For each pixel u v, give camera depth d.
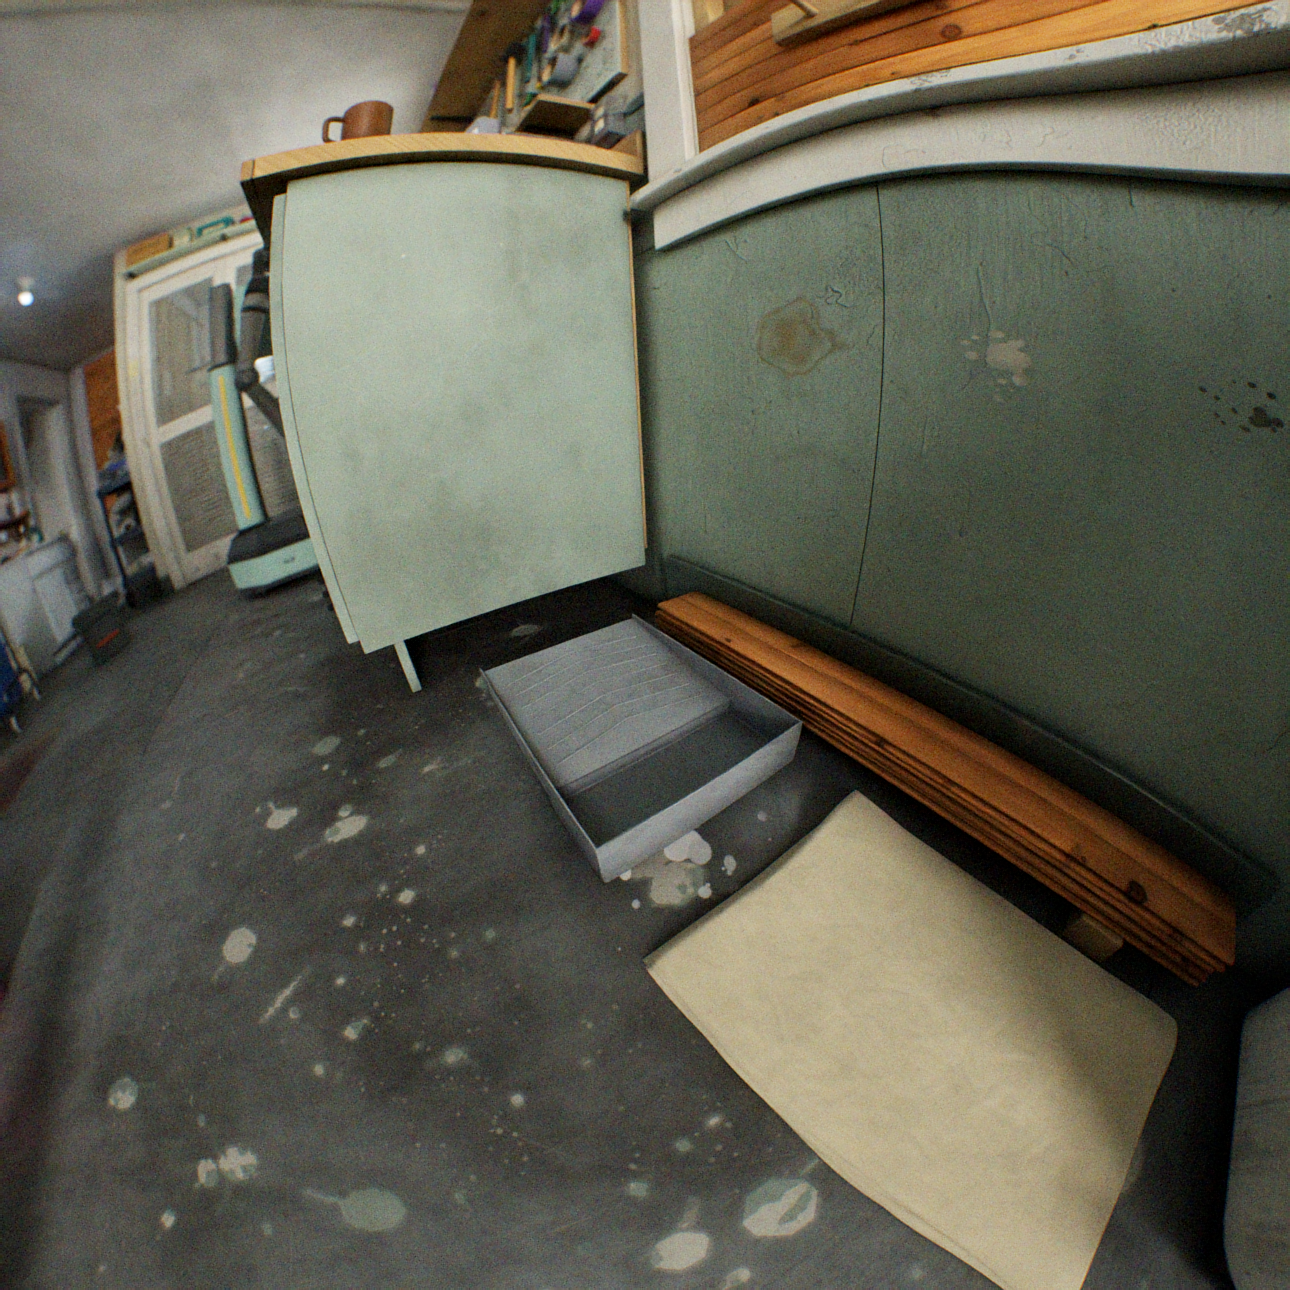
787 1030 0.243
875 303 0.330
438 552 0.601
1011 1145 0.100
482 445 0.571
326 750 0.536
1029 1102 0.125
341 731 0.576
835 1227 0.093
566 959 0.311
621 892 0.370
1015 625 0.345
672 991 0.282
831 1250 0.076
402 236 0.349
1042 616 0.317
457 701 0.642
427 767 0.515
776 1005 0.263
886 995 0.254
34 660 0.737
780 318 0.429
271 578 1.172
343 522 0.494
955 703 0.417
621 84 0.340
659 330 0.604
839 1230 0.090
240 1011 0.193
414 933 0.319
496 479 0.607
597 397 0.640
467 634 0.842
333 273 0.324
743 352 0.498
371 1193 0.095
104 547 1.683
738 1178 0.146
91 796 0.338
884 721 0.421
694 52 0.222
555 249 0.477
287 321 0.321
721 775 0.414
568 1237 0.101
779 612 0.612
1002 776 0.333
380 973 0.277
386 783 0.487
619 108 0.376
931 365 0.318
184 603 1.357
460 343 0.480
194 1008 0.168
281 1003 0.220
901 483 0.402
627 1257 0.088
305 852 0.379
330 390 0.406
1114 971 0.186
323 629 0.917
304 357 0.362
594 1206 0.127
